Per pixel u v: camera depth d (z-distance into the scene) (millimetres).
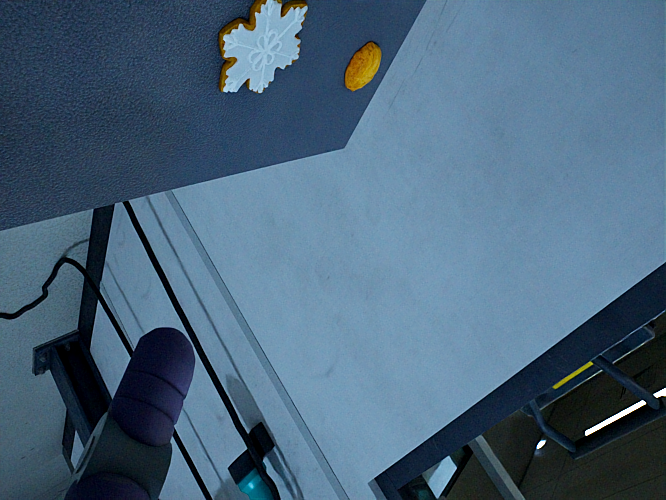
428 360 746
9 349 1762
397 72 662
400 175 700
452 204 652
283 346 1005
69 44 289
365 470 917
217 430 1321
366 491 931
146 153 406
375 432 871
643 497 3041
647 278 527
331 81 535
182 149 437
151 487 110
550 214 565
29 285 1586
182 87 381
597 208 528
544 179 560
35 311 1709
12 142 309
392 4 509
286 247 920
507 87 564
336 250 828
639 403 4004
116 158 385
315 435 1003
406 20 554
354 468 939
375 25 515
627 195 505
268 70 430
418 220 697
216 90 412
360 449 913
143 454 112
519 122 564
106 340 1799
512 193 591
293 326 965
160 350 124
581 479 3854
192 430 1440
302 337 953
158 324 1425
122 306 1597
